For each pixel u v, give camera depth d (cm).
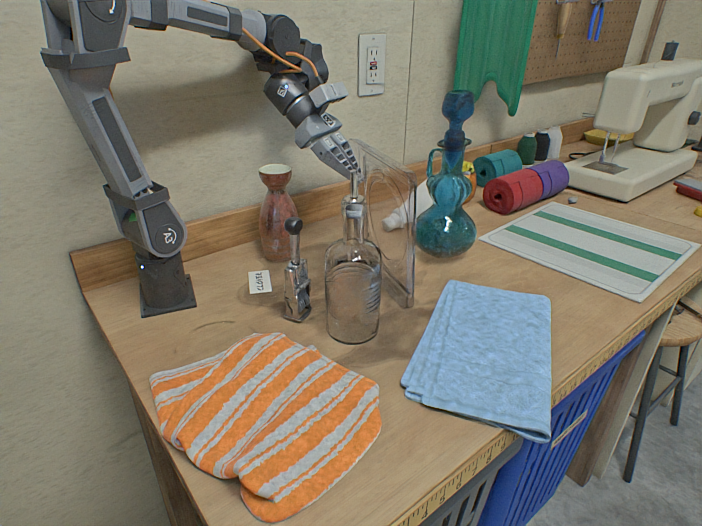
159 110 72.7
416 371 57.0
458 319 65.8
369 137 101.9
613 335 65.6
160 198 61.4
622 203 109.3
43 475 84.6
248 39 66.8
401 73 100.5
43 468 84.1
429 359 59.0
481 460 49.2
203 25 60.6
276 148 88.3
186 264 82.9
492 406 51.7
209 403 49.6
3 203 64.8
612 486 133.5
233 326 67.0
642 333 101.7
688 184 111.8
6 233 66.4
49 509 88.2
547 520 124.5
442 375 55.9
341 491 44.4
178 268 68.8
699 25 153.3
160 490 96.8
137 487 99.4
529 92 133.2
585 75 148.8
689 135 164.2
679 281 78.5
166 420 51.1
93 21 49.2
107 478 93.6
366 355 61.5
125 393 88.6
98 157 58.0
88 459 89.2
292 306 66.7
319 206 98.2
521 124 137.0
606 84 104.4
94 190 71.3
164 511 107.1
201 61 73.7
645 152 125.4
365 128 100.2
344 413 51.7
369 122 100.3
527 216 101.3
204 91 75.8
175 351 62.1
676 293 76.8
